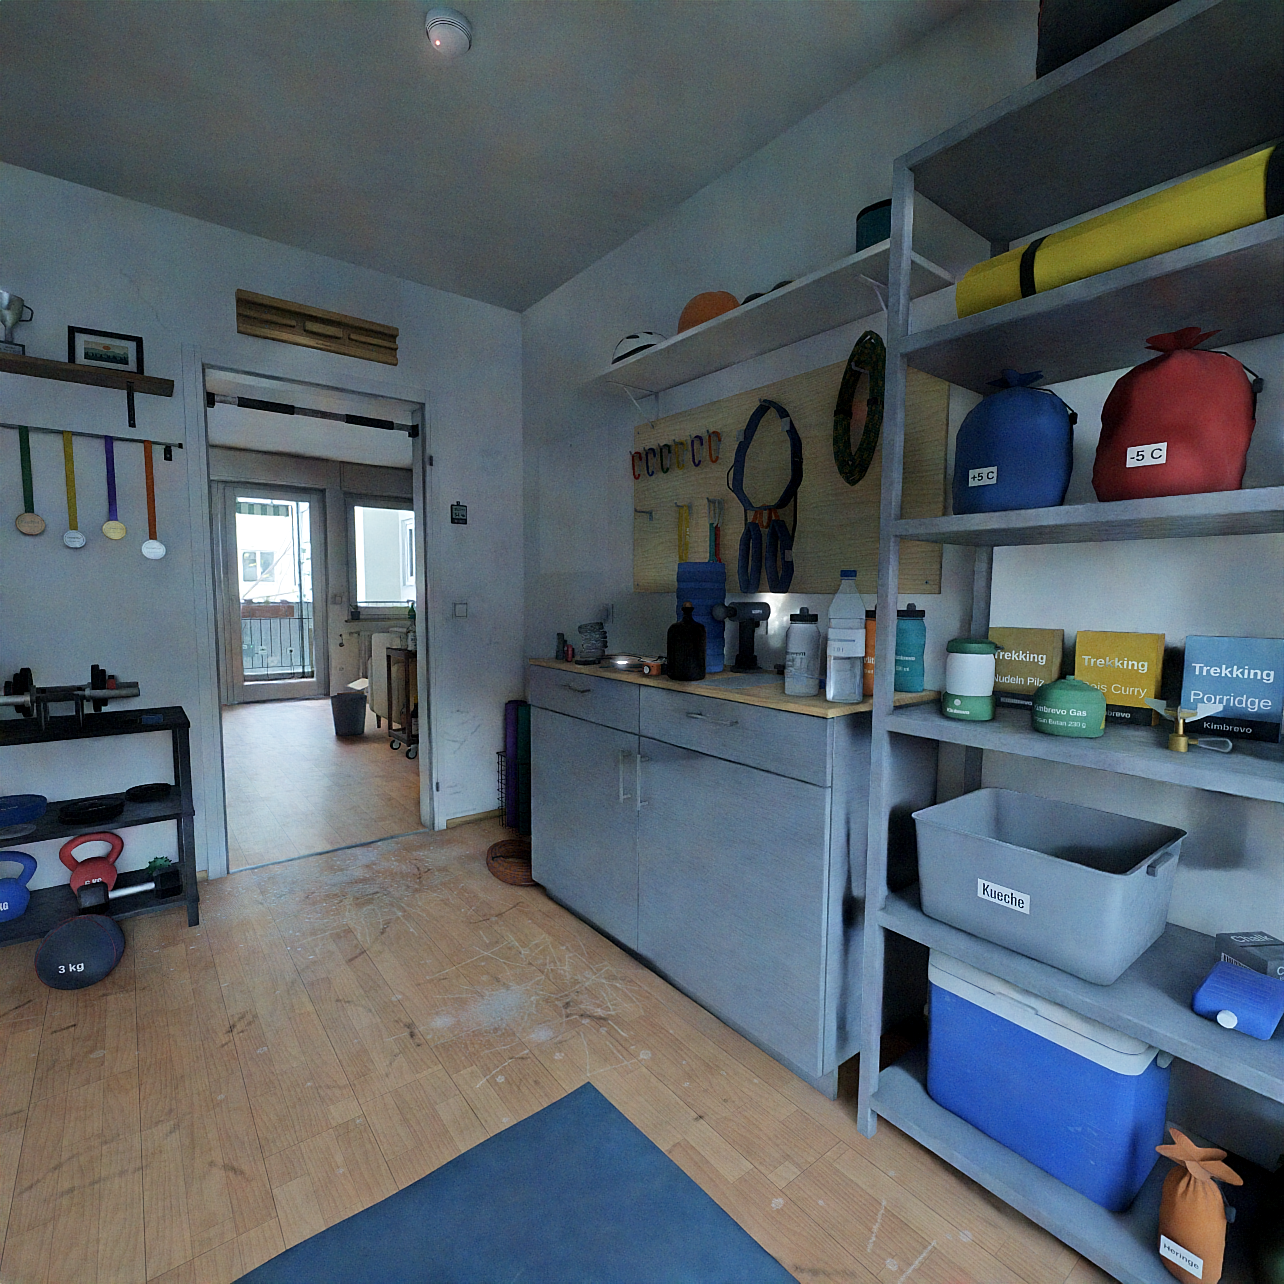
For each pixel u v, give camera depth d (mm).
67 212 2248
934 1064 1367
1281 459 1172
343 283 2783
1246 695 1118
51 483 2273
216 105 1888
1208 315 1078
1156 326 1124
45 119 1950
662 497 2474
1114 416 1081
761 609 2029
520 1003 1857
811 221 1920
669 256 2406
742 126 1957
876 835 1348
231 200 2348
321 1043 1686
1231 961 1146
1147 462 1030
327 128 1979
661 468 2426
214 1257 1144
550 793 2332
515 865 2659
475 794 3317
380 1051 1659
